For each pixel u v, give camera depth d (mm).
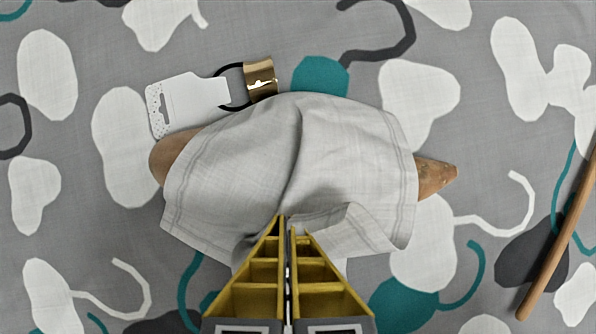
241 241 207
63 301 225
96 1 214
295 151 177
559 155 234
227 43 221
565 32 229
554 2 228
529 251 237
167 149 187
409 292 235
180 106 222
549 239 238
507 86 230
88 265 225
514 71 229
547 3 228
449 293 236
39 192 220
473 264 236
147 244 226
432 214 232
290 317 115
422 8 224
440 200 232
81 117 219
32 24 213
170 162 181
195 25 219
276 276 124
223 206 175
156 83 220
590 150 236
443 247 234
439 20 225
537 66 230
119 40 217
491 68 228
